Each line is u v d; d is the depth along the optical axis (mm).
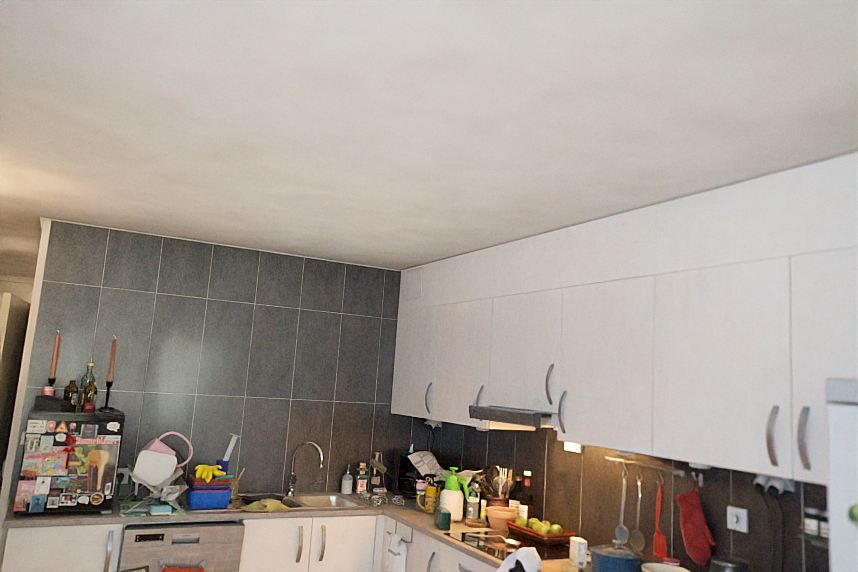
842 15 1480
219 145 2582
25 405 3986
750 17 1505
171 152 2707
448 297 4464
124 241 4302
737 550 2809
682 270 2794
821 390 2236
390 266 5018
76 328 4138
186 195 3361
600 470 3537
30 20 1740
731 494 2862
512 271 3857
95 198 3554
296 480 4648
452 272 4459
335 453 4789
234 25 1684
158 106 2241
